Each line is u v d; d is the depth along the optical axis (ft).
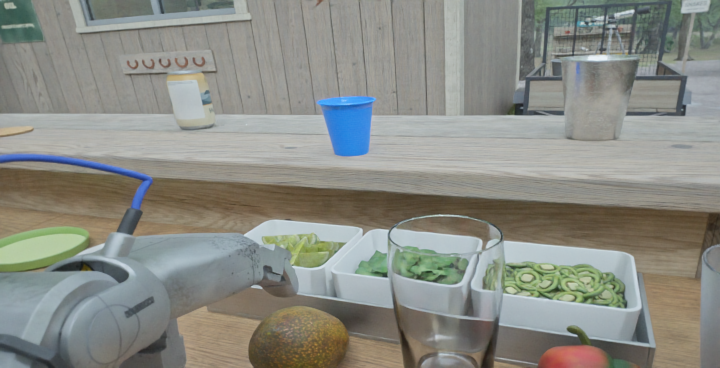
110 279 0.666
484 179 1.758
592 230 1.891
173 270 0.779
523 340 1.375
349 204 2.237
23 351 0.514
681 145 1.946
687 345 1.456
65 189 2.896
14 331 0.540
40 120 3.743
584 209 1.869
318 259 1.699
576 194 1.665
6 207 3.159
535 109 13.403
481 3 11.806
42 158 0.664
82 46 13.468
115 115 3.757
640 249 1.856
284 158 2.130
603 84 1.967
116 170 0.739
